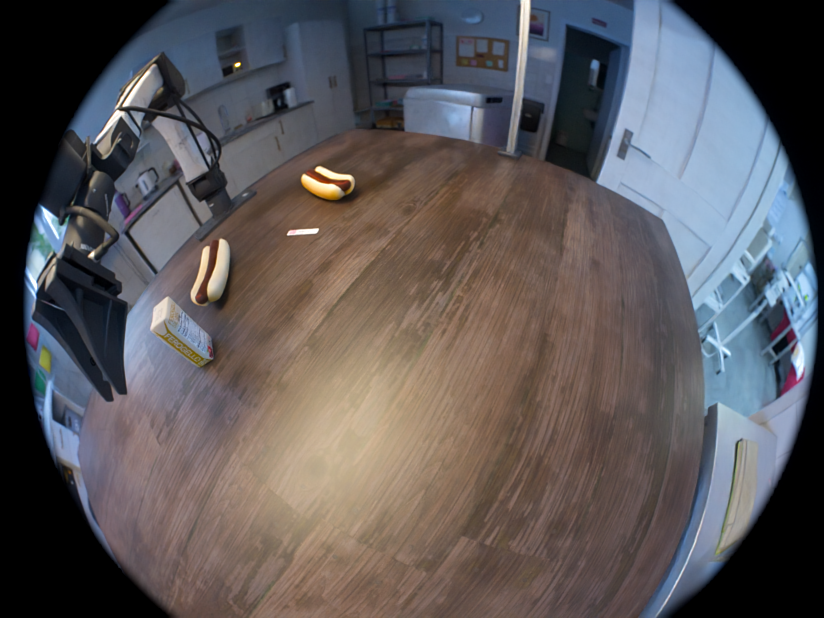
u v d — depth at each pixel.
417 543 0.161
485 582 0.129
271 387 0.249
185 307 0.319
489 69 1.970
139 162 0.849
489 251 0.362
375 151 0.606
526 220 0.409
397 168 0.529
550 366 0.259
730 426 0.153
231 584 0.089
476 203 0.436
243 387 0.247
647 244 0.393
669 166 0.560
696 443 0.161
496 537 0.160
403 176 0.502
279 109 1.797
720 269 0.607
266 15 0.869
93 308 0.068
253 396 0.241
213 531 0.133
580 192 0.492
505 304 0.308
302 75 1.622
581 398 0.234
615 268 0.347
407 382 0.256
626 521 0.137
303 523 0.165
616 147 0.685
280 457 0.205
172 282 0.359
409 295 0.318
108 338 0.084
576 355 0.264
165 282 0.362
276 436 0.218
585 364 0.257
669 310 0.294
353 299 0.317
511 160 0.570
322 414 0.235
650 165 0.624
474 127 1.270
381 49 2.107
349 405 0.242
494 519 0.171
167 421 0.203
